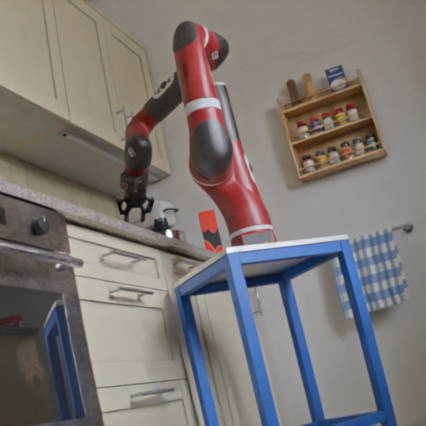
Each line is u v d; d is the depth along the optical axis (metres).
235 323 2.663
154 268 2.123
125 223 1.921
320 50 3.031
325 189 2.911
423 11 2.869
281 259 1.860
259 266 2.062
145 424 1.750
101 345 1.679
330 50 3.012
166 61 3.342
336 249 1.940
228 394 2.338
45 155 2.649
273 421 1.662
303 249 1.889
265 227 2.015
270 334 2.892
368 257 2.705
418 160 2.773
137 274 1.981
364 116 2.893
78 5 2.790
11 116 2.262
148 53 3.393
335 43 3.009
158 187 3.231
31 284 1.402
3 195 1.428
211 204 3.108
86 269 1.716
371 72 2.919
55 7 2.573
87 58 2.737
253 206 2.029
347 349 2.752
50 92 2.354
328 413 2.733
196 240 3.105
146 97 3.240
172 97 2.219
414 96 2.824
